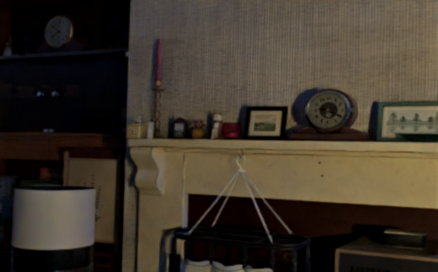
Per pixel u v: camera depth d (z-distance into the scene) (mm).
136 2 2216
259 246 1765
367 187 1777
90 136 2577
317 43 1899
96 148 2414
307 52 1913
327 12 1888
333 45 1876
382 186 1758
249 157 1951
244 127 1904
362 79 1831
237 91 2018
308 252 1855
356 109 1755
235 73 2024
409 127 1702
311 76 1904
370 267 1764
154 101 2164
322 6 1896
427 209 2169
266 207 2448
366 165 1781
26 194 1706
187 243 1870
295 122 1922
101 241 2401
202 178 2026
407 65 1773
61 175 2851
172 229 2069
